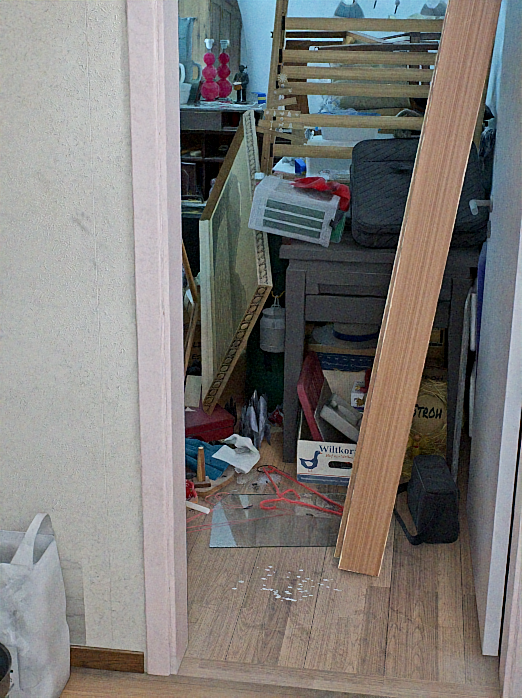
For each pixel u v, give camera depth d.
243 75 6.620
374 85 4.637
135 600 2.669
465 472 3.842
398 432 3.012
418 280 2.862
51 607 2.519
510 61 2.848
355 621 2.954
